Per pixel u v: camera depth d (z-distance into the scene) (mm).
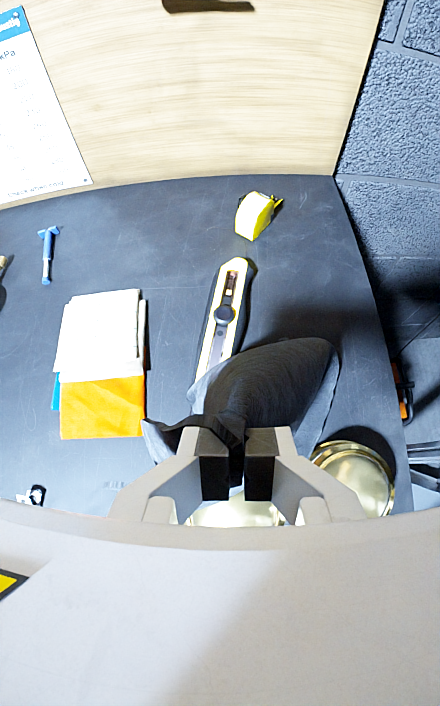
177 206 407
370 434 298
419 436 1152
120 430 293
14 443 289
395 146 400
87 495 274
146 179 423
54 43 212
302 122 349
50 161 358
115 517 56
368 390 315
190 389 289
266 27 231
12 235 396
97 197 417
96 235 390
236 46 251
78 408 298
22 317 345
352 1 195
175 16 213
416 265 728
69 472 281
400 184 478
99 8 190
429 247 652
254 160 408
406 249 661
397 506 270
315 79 290
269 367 145
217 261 372
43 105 277
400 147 400
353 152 417
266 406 114
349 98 311
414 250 664
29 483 275
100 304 342
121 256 376
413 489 852
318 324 343
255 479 83
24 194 401
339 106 324
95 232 392
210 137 367
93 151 361
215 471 82
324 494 63
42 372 320
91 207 410
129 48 239
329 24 223
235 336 318
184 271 367
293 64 272
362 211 544
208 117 337
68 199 418
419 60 262
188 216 399
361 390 316
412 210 536
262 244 382
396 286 831
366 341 336
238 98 314
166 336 336
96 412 297
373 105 336
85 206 411
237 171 426
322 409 294
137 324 330
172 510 60
